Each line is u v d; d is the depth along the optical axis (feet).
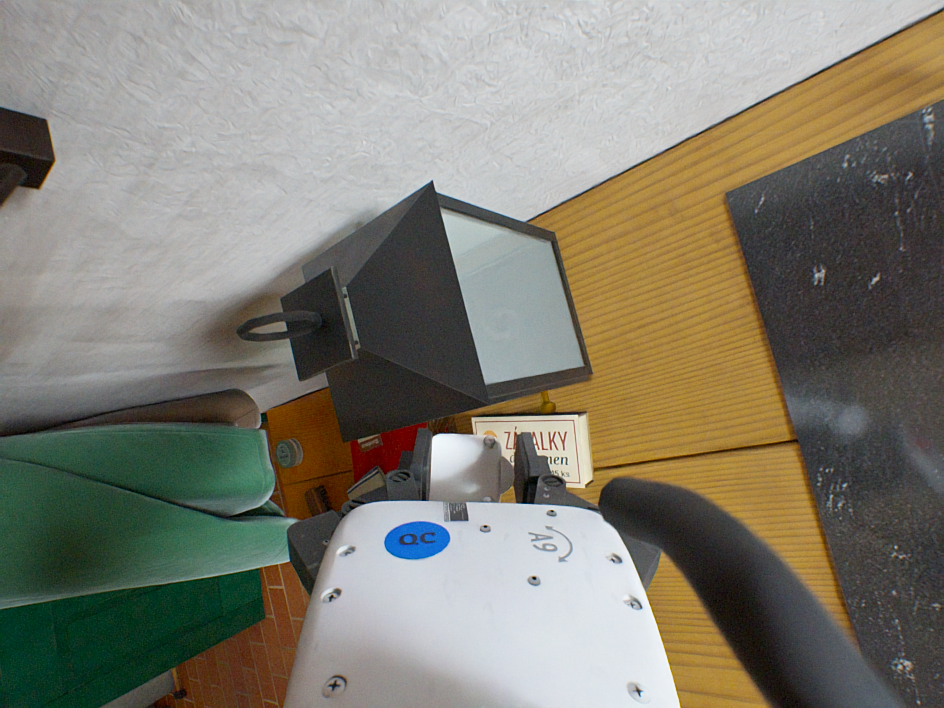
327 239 1.239
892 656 1.030
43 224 0.871
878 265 0.983
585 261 1.345
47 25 0.523
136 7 0.528
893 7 0.879
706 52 0.869
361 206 1.111
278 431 4.618
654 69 0.880
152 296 1.313
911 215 0.947
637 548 0.585
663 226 1.218
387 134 0.868
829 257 1.028
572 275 1.371
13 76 0.571
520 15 0.676
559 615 0.405
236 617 7.573
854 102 0.985
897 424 0.989
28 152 0.602
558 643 0.378
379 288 0.910
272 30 0.599
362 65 0.693
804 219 1.046
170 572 1.857
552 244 1.369
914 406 0.972
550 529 0.526
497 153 1.032
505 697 0.331
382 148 0.906
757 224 1.097
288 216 1.070
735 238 1.130
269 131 0.780
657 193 1.219
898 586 1.013
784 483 1.119
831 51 0.971
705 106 1.060
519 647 0.370
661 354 1.251
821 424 1.063
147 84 0.631
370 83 0.732
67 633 5.926
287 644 7.709
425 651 0.365
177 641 6.877
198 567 1.932
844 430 1.041
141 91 0.639
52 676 5.768
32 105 0.618
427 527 0.516
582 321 1.367
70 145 0.701
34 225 0.867
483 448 0.819
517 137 0.989
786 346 1.087
